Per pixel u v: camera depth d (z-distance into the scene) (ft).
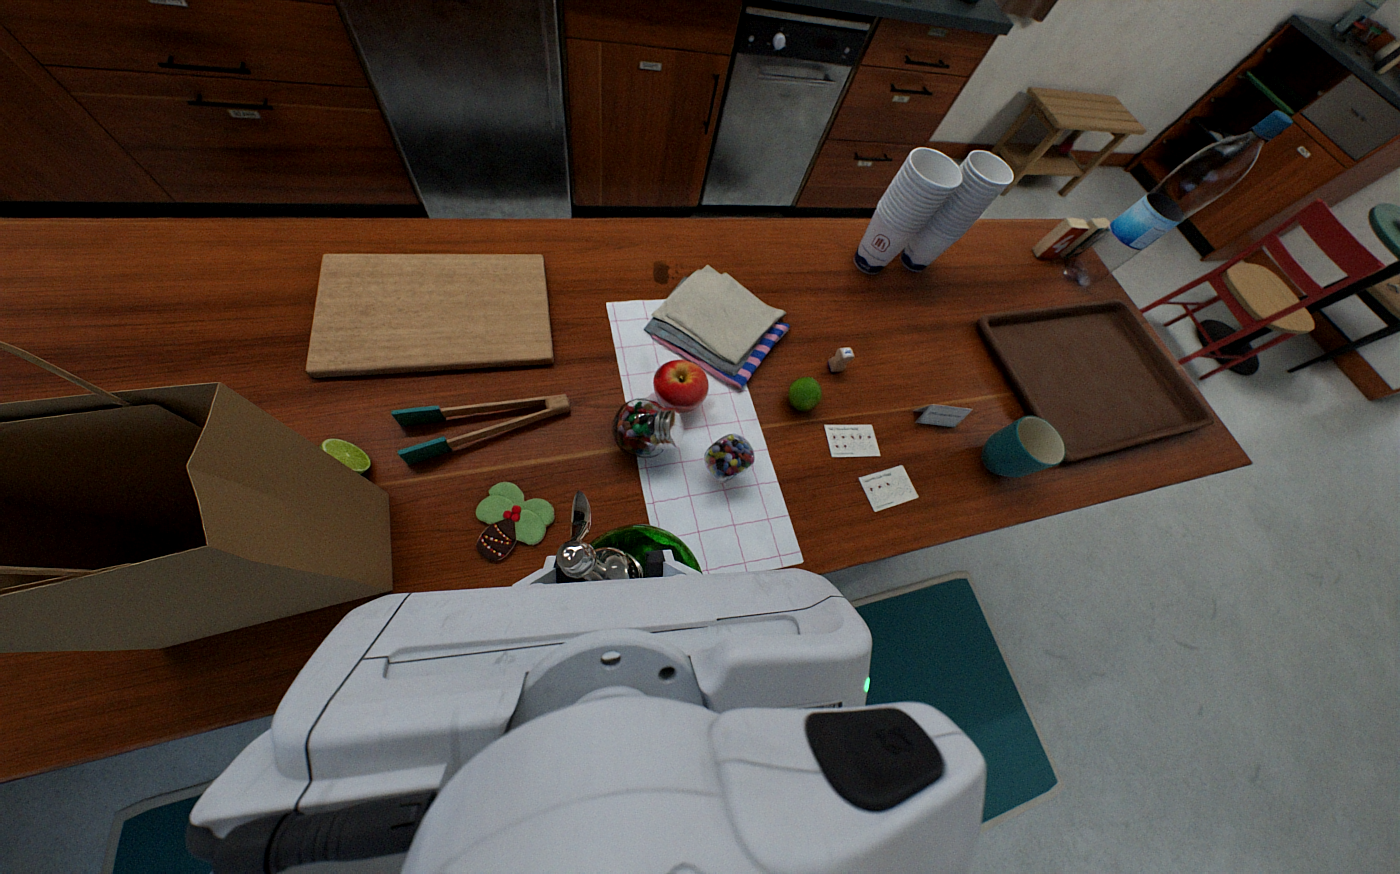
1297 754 5.354
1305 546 6.818
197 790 3.367
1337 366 9.123
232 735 3.542
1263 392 8.235
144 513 1.344
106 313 1.781
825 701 0.468
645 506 1.902
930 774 0.302
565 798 0.243
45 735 1.273
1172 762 5.002
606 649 0.436
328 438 1.757
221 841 0.328
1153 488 2.552
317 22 3.938
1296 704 5.637
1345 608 6.465
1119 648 5.456
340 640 0.487
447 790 0.292
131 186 4.740
